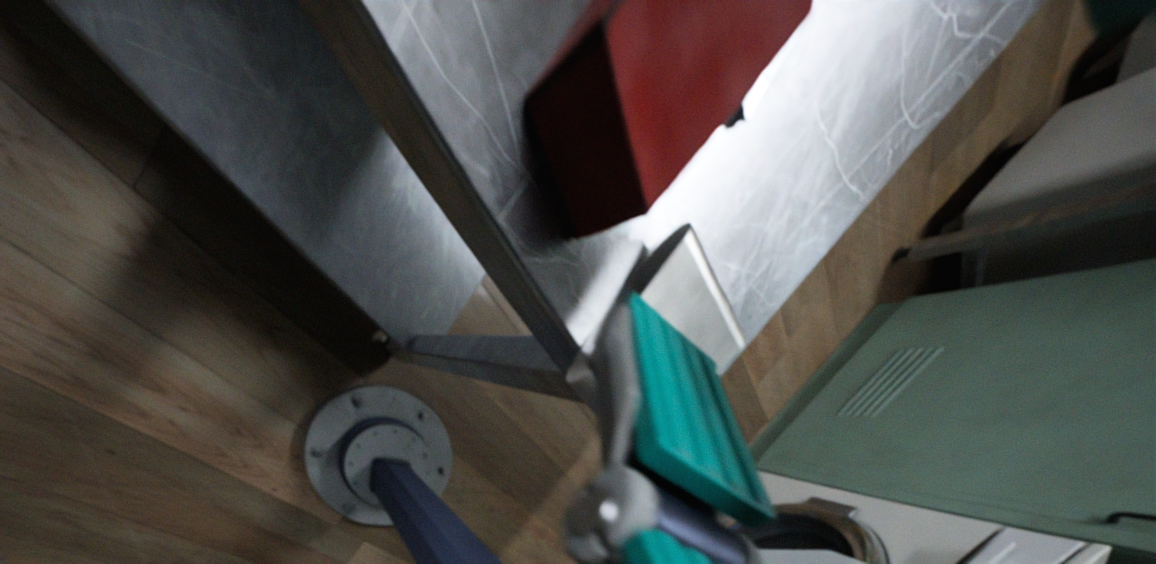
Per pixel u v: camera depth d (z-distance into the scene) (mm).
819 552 242
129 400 814
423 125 170
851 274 1542
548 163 188
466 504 1224
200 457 891
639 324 69
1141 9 53
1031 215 1379
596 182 176
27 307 731
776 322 1483
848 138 258
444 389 1050
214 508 940
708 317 232
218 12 548
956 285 1825
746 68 164
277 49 573
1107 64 1536
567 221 204
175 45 543
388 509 791
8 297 722
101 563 903
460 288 756
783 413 1695
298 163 610
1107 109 1401
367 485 954
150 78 543
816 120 244
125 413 819
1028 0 274
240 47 561
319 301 868
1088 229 1428
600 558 51
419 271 717
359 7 152
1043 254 1514
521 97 178
